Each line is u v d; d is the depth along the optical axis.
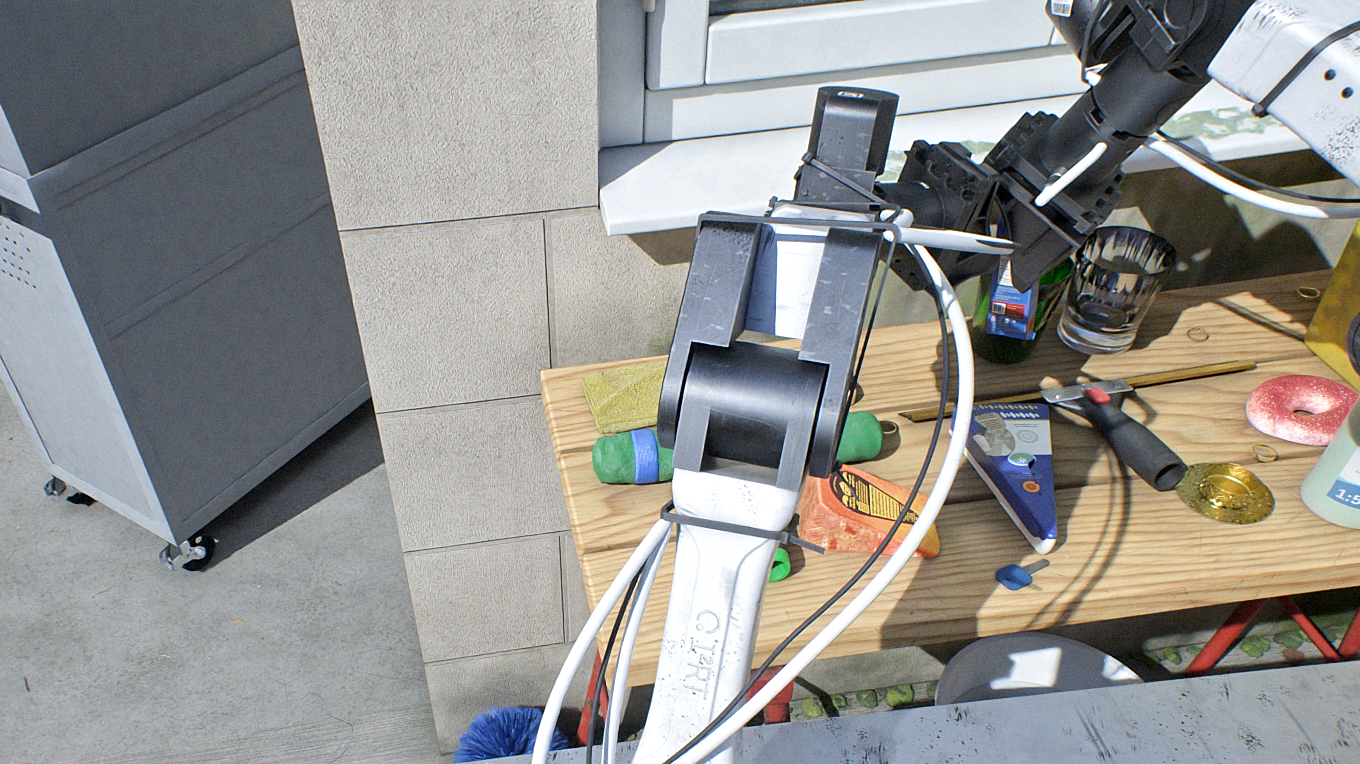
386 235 1.103
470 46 0.993
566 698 1.685
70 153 1.502
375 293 1.146
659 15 1.052
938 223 0.876
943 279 0.670
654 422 1.131
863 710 1.781
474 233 1.118
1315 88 0.720
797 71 1.113
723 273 0.580
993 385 1.173
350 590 1.969
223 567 2.011
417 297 1.157
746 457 0.588
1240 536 1.021
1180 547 1.013
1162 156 1.144
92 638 1.904
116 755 1.745
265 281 1.868
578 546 1.040
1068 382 1.176
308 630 1.908
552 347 1.229
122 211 1.598
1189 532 1.025
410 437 1.283
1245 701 0.870
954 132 1.166
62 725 1.785
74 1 1.432
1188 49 0.771
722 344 0.575
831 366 0.563
